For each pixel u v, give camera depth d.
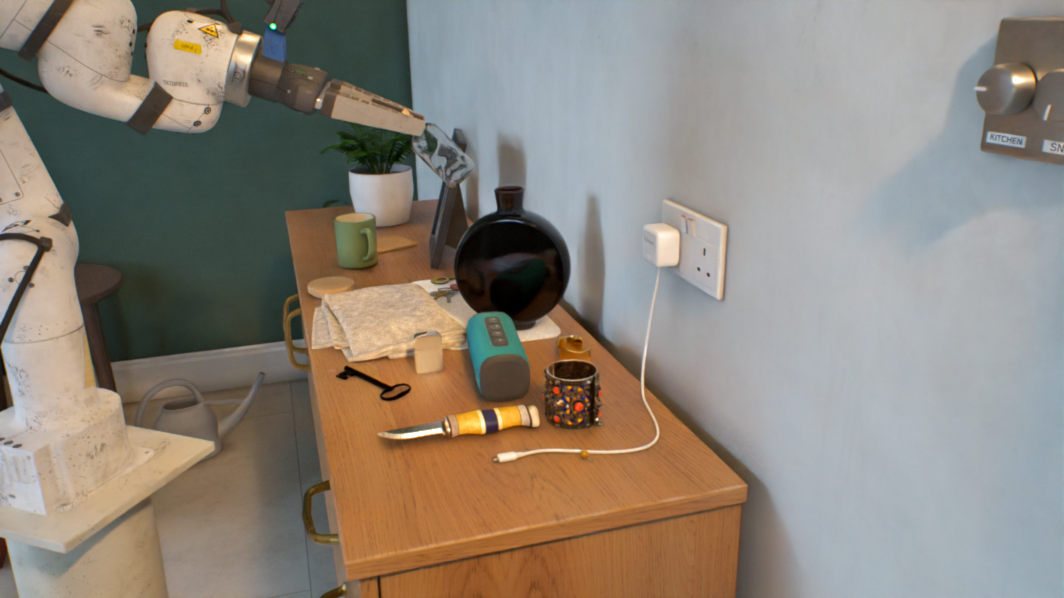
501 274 1.271
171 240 2.654
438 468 0.929
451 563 0.820
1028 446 0.570
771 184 0.825
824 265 0.759
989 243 0.582
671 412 1.046
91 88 0.841
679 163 1.005
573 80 1.314
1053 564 0.562
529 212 1.272
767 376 0.870
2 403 2.466
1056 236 0.533
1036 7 0.529
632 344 1.202
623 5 1.108
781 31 0.783
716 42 0.895
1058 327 0.538
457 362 1.205
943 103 0.608
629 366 1.221
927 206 0.633
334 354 1.242
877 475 0.721
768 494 0.894
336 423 1.034
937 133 0.616
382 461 0.945
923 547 0.678
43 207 0.958
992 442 0.599
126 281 2.652
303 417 2.623
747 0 0.831
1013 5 0.545
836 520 0.784
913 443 0.675
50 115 2.456
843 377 0.751
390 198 1.930
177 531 2.062
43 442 0.876
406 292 1.387
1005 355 0.580
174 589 1.857
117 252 2.619
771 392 0.866
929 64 0.617
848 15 0.694
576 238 1.379
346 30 2.620
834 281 0.748
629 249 1.175
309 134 2.680
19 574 0.937
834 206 0.737
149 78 0.886
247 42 0.872
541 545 0.845
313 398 1.891
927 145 0.627
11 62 2.390
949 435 0.637
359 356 1.205
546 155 1.481
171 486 2.258
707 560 0.915
